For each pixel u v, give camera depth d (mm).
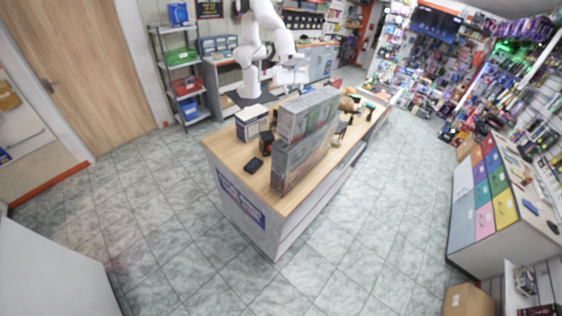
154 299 974
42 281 461
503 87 2079
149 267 1118
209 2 1807
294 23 3030
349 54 5100
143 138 2109
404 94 3454
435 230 1576
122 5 1208
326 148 828
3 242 376
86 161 1631
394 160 2302
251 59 1160
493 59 2604
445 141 2821
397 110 3469
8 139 911
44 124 1133
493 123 2059
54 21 899
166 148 2028
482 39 2839
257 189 705
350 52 5077
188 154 1999
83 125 1505
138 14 1359
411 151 2499
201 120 2496
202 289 1088
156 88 1944
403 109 3530
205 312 985
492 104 2268
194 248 1288
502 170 1163
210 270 1191
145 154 1918
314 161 776
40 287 435
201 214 1506
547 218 747
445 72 3736
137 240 1239
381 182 1995
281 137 547
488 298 882
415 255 1387
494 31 2252
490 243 967
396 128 2924
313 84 3836
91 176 1580
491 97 2460
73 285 617
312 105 496
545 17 980
